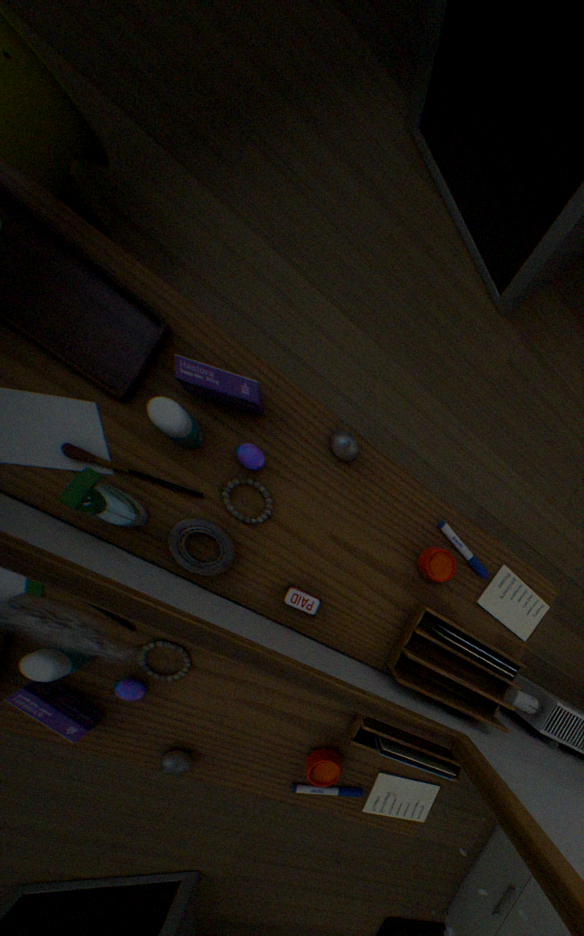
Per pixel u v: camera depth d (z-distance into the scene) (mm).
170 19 966
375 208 1216
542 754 1018
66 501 486
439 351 1395
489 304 1413
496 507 1638
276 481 680
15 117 747
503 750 808
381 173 1198
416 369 1383
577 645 2012
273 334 1208
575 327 1553
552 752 1142
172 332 579
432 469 1498
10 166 483
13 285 507
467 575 864
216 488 651
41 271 512
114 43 944
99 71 947
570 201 986
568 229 1036
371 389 1348
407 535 790
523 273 1231
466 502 1584
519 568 908
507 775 649
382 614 816
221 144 1056
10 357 526
